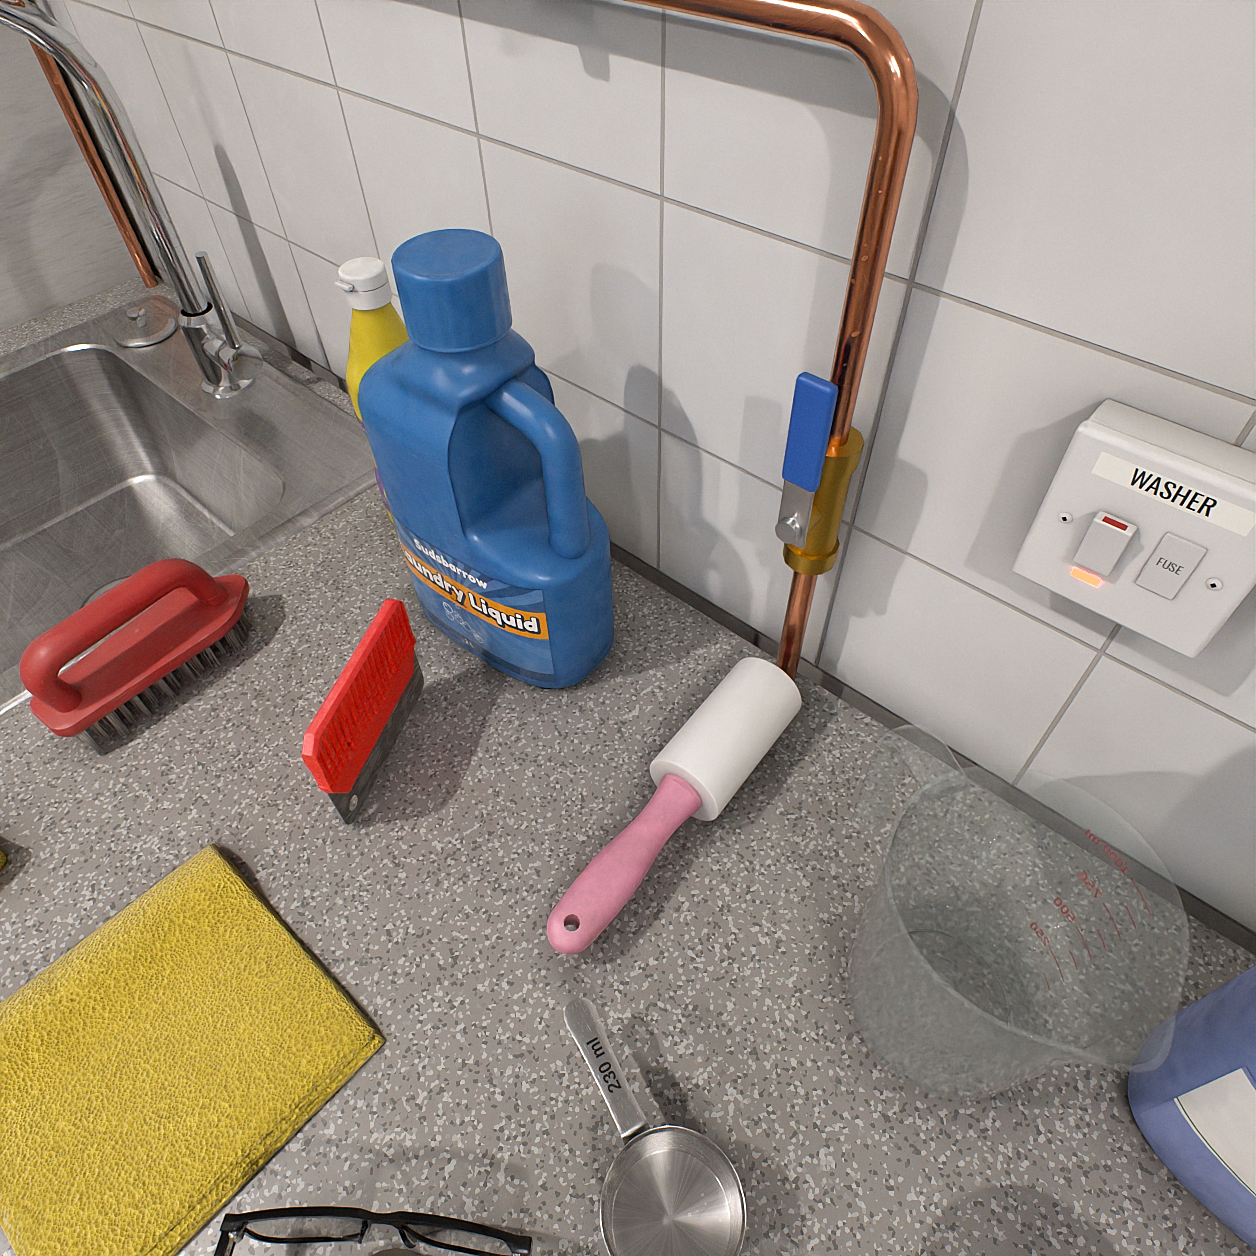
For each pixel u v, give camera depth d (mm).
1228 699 395
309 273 773
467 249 423
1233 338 308
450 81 504
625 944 476
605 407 589
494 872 507
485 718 581
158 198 716
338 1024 446
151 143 839
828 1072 430
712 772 494
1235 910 468
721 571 610
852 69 344
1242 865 446
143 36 723
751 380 482
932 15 313
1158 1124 389
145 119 816
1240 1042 334
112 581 917
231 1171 403
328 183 661
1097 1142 407
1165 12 268
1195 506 324
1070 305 340
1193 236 298
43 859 519
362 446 784
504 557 507
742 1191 363
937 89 327
